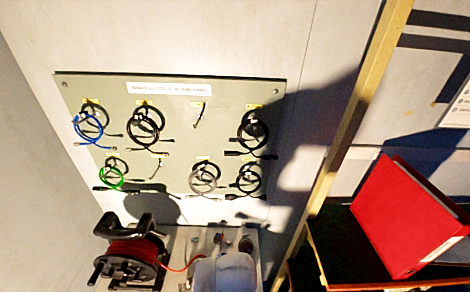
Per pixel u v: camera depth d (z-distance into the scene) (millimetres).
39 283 592
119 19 462
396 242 563
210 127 623
